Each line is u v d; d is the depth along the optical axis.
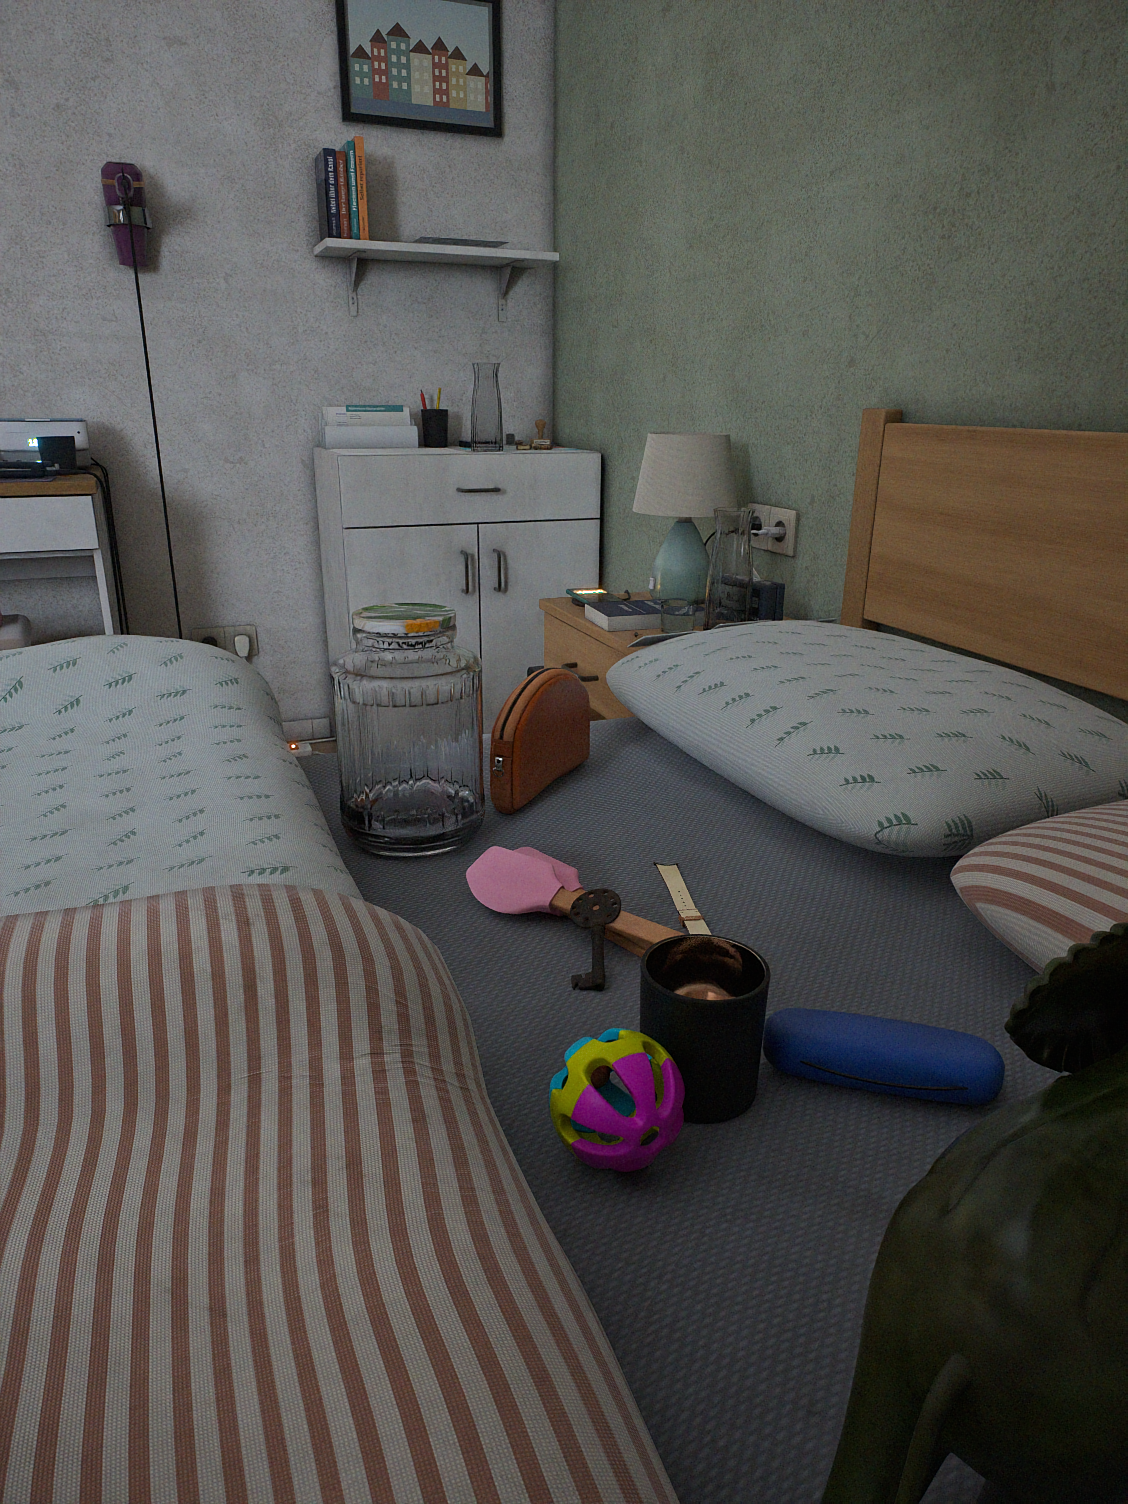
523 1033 0.742
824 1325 0.511
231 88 2.297
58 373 2.351
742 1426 0.461
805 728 1.039
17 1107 0.480
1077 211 1.214
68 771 0.967
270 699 1.214
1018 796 0.945
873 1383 0.366
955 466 1.386
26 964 0.520
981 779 0.944
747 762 1.085
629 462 2.419
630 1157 0.576
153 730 1.072
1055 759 0.981
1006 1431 0.321
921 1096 0.659
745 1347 0.499
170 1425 0.357
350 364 2.584
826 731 1.021
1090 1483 0.311
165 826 0.848
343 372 2.584
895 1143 0.636
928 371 1.473
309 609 2.749
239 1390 0.369
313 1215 0.443
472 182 2.552
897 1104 0.671
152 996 0.518
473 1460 0.343
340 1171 0.464
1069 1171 0.329
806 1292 0.530
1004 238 1.318
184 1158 0.473
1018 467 1.286
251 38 2.280
